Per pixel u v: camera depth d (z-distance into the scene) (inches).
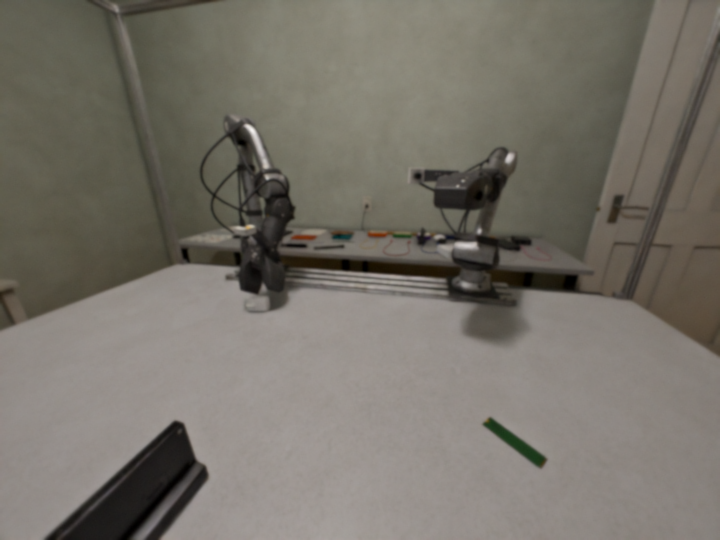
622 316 26.99
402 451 14.23
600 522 11.31
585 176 67.19
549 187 69.73
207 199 94.76
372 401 17.31
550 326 25.38
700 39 47.47
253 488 12.62
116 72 85.29
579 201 69.20
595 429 15.34
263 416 16.32
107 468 13.52
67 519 8.80
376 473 13.20
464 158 72.09
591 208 69.09
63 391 18.30
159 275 38.61
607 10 56.94
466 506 11.88
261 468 13.47
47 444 14.74
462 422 15.83
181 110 86.28
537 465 13.45
